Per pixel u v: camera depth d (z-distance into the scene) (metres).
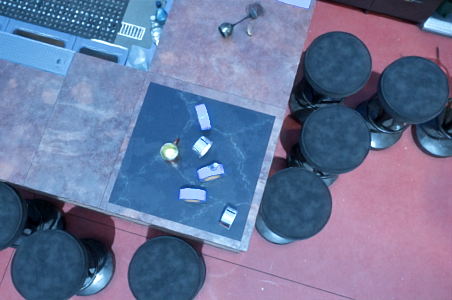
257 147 2.373
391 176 3.453
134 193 2.323
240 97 2.436
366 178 3.451
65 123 2.409
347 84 2.782
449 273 3.293
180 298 2.509
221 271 3.304
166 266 2.552
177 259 2.554
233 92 2.443
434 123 3.469
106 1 3.791
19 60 2.494
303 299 3.258
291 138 3.524
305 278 3.290
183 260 2.552
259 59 2.485
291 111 3.529
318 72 2.799
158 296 2.508
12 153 2.374
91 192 2.326
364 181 3.446
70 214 3.404
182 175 2.342
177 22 2.537
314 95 3.462
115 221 3.389
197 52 2.496
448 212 3.390
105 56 2.931
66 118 2.415
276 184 2.645
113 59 2.940
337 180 3.449
